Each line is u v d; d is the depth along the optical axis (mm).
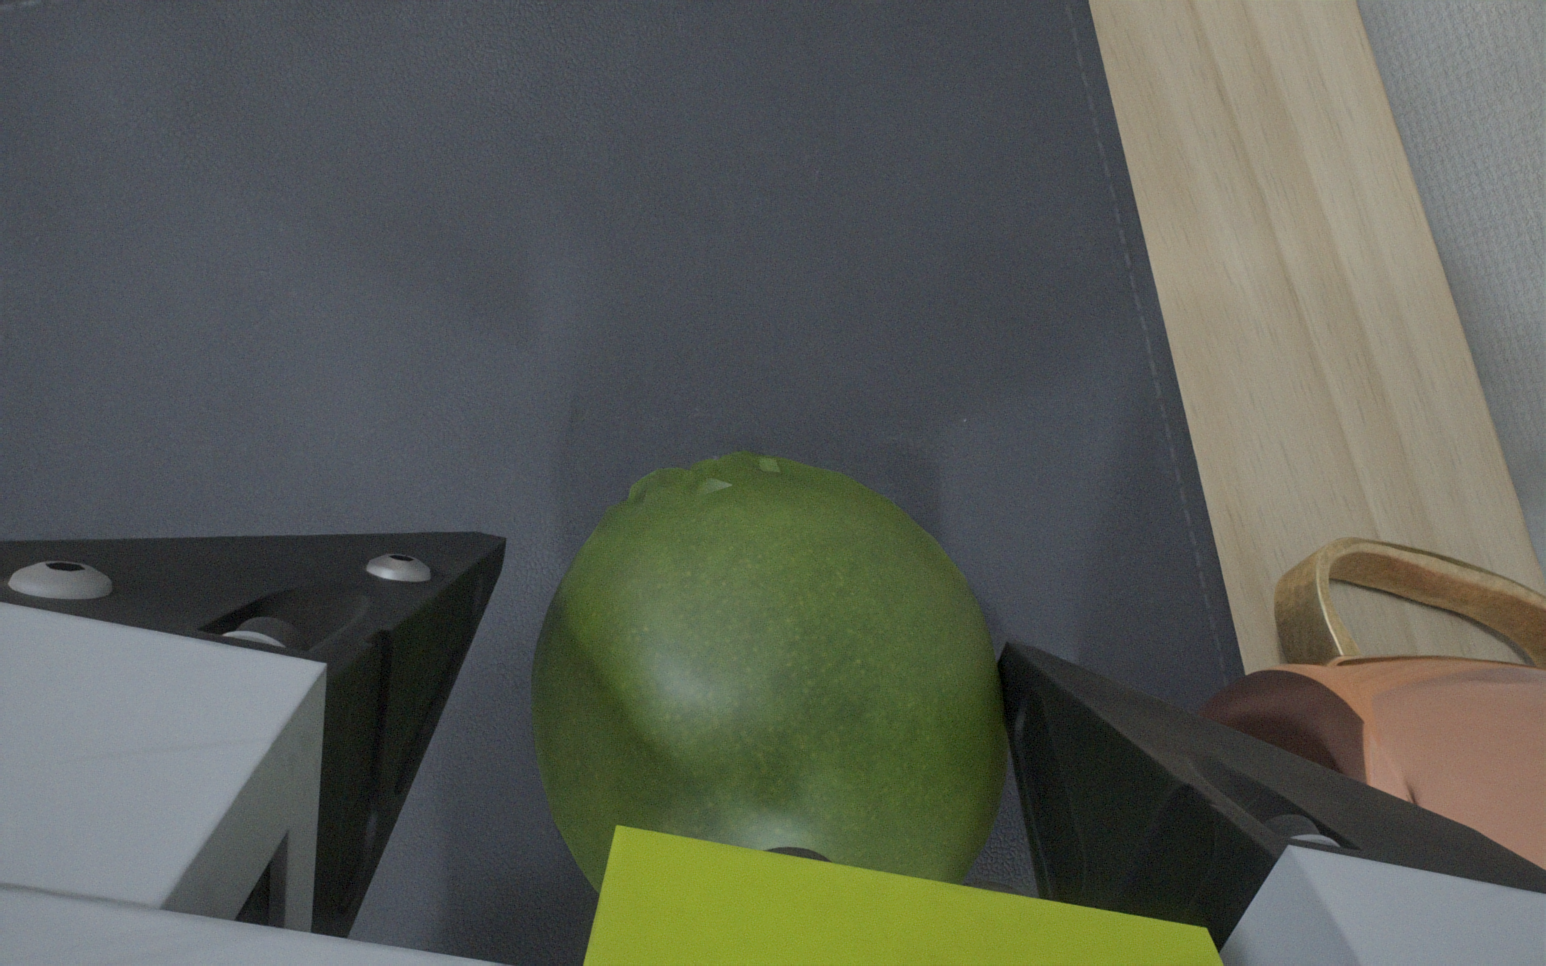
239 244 154
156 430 153
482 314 160
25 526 150
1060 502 179
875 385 172
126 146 151
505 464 162
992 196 175
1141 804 94
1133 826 95
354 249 157
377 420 158
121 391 152
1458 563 185
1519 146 188
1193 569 184
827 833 111
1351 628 193
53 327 150
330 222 156
